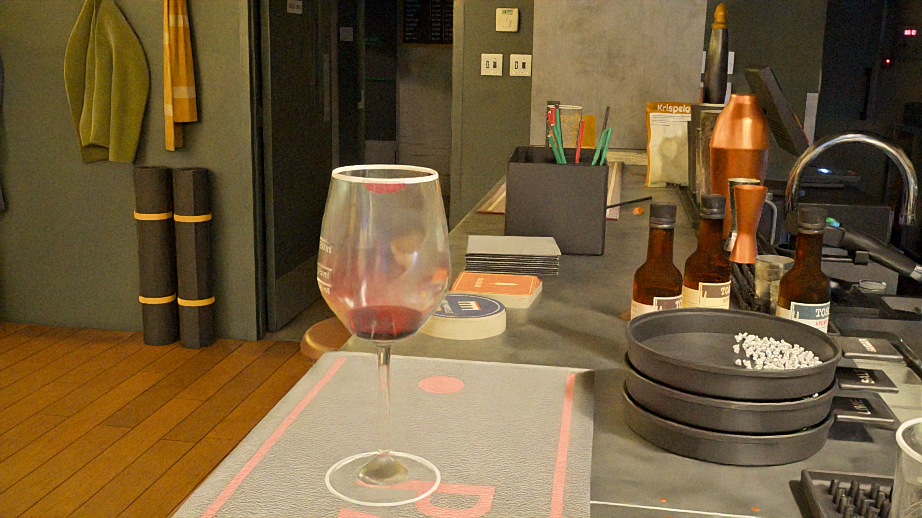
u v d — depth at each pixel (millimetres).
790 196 1566
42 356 3991
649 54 2727
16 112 4221
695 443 656
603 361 868
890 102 6804
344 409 727
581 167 1294
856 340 705
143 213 4036
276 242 4311
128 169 4189
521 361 862
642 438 695
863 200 2436
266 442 663
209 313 4155
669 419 699
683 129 1991
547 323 985
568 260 1287
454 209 3975
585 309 1043
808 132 3669
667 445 671
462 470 627
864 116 6742
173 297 4172
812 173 2636
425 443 671
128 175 4195
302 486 598
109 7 3957
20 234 4350
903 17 6669
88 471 2932
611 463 652
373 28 10375
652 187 2017
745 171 1353
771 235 2148
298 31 4436
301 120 4551
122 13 4037
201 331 4138
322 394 757
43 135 4223
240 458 636
